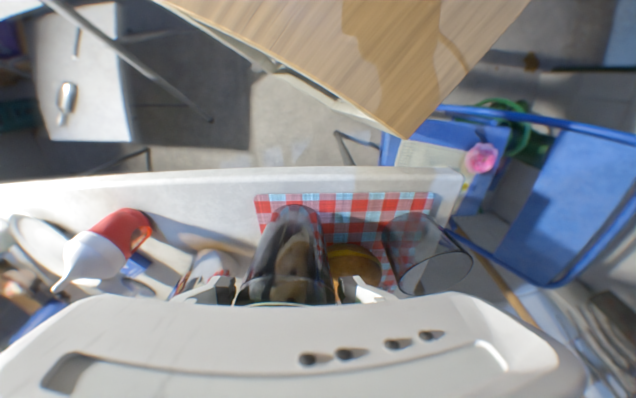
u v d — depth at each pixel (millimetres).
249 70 717
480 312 72
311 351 56
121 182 202
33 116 591
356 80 170
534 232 361
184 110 787
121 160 693
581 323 407
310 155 938
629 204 195
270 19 137
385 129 232
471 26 136
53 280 342
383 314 77
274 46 150
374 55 157
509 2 118
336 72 165
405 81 170
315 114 832
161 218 229
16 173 672
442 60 157
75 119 383
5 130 502
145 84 703
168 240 251
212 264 228
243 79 735
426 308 80
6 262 554
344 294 120
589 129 228
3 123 478
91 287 343
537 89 729
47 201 207
